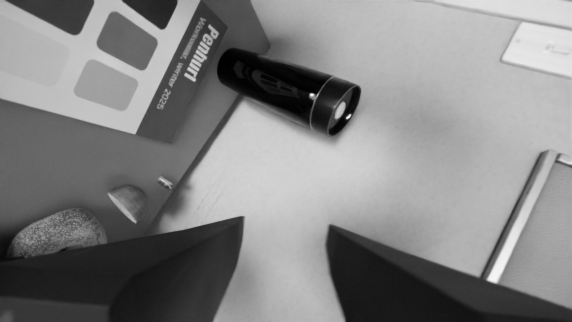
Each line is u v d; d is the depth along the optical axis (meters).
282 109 0.406
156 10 0.333
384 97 0.479
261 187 0.490
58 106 0.295
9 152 0.284
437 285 0.053
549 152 0.368
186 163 0.501
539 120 0.400
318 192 0.458
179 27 0.367
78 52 0.288
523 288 0.336
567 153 0.378
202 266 0.072
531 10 0.447
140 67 0.348
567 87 0.404
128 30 0.318
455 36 0.479
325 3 0.586
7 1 0.232
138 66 0.345
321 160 0.475
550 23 0.434
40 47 0.262
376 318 0.071
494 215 0.378
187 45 0.388
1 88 0.253
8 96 0.259
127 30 0.317
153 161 0.438
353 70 0.514
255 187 0.494
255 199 0.486
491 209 0.381
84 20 0.280
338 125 0.422
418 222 0.402
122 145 0.383
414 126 0.448
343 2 0.573
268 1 0.637
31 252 0.307
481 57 0.454
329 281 0.410
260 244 0.457
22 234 0.313
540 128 0.396
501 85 0.431
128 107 0.359
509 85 0.427
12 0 0.234
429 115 0.447
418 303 0.056
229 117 0.560
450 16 0.494
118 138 0.373
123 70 0.333
